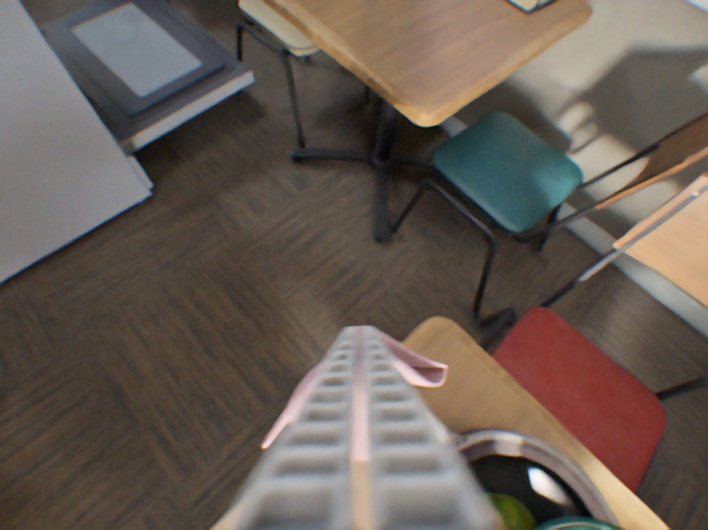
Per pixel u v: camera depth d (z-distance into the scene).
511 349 0.858
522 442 0.403
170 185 1.509
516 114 1.488
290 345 1.268
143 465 1.068
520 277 1.487
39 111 0.988
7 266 1.216
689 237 0.680
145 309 1.271
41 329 1.206
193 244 1.401
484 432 0.405
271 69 1.889
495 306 1.417
